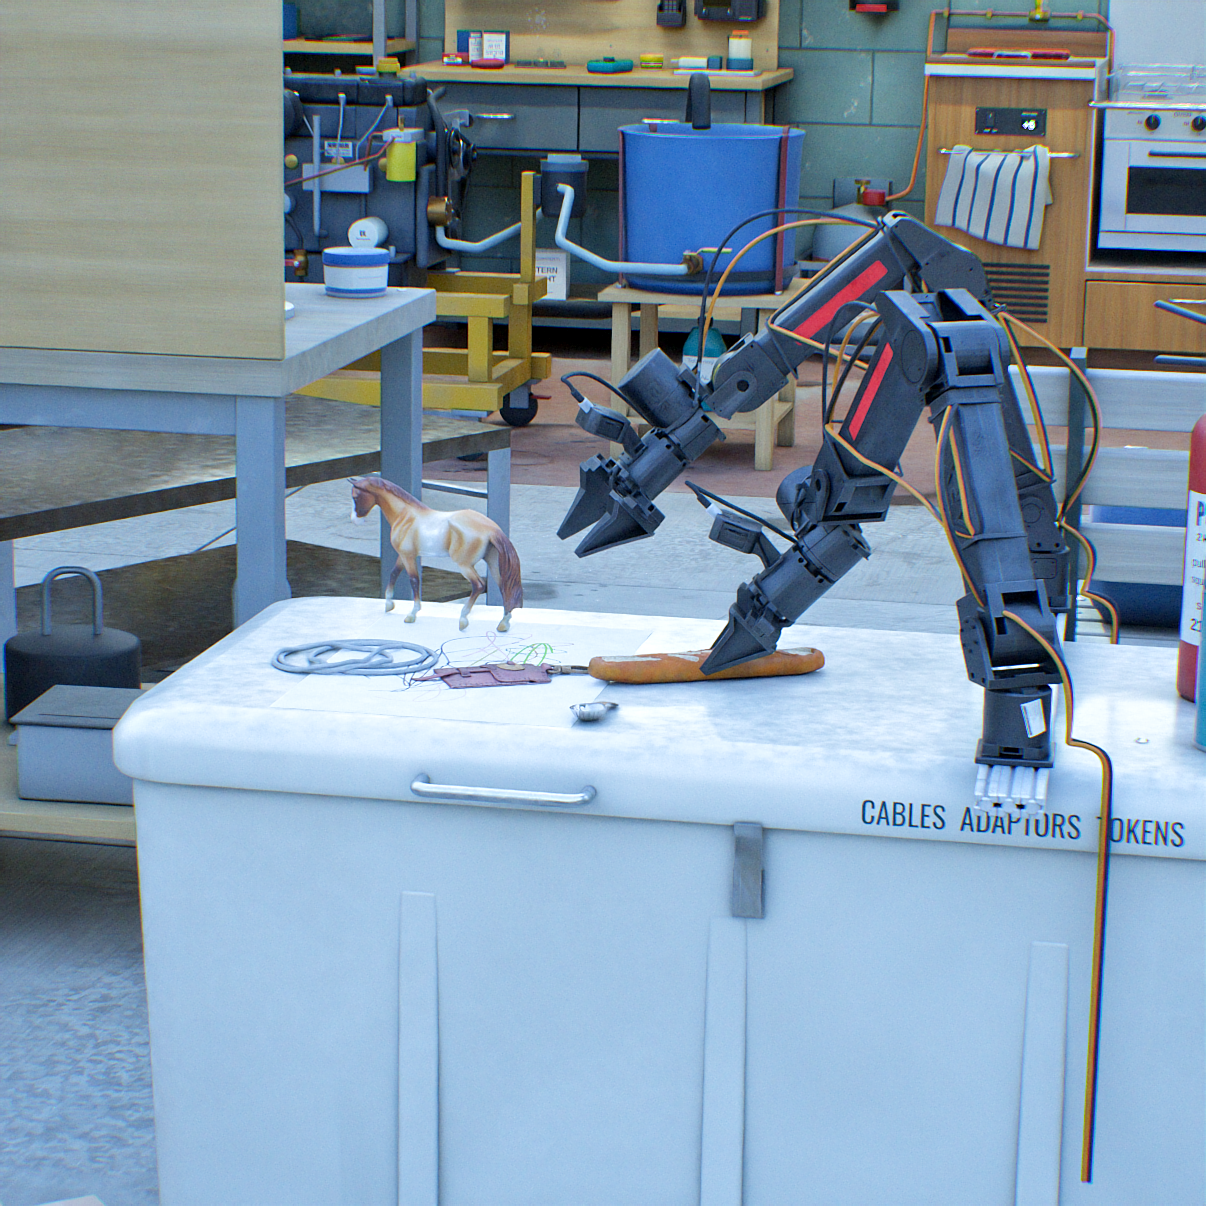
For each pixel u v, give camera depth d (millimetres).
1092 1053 2940
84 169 3885
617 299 7785
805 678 3250
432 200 7923
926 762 2958
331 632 3413
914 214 9881
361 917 3092
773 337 3403
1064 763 2950
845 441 3107
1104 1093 2983
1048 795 2914
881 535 7081
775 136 7710
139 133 3861
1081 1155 3003
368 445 5500
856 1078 3030
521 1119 3112
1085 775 2927
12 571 4862
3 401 3998
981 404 2912
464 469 7779
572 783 2998
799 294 3385
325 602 3554
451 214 7968
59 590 5640
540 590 6467
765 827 2985
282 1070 3151
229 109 3832
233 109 3831
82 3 3840
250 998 3139
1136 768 2937
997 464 2901
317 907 3099
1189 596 3161
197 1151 3193
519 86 9434
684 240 7738
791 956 3012
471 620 3478
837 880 2984
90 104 3866
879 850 2968
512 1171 3128
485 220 10159
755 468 7837
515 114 9454
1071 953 2955
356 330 4201
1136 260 9426
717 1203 3079
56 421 3989
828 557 3178
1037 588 2874
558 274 9682
